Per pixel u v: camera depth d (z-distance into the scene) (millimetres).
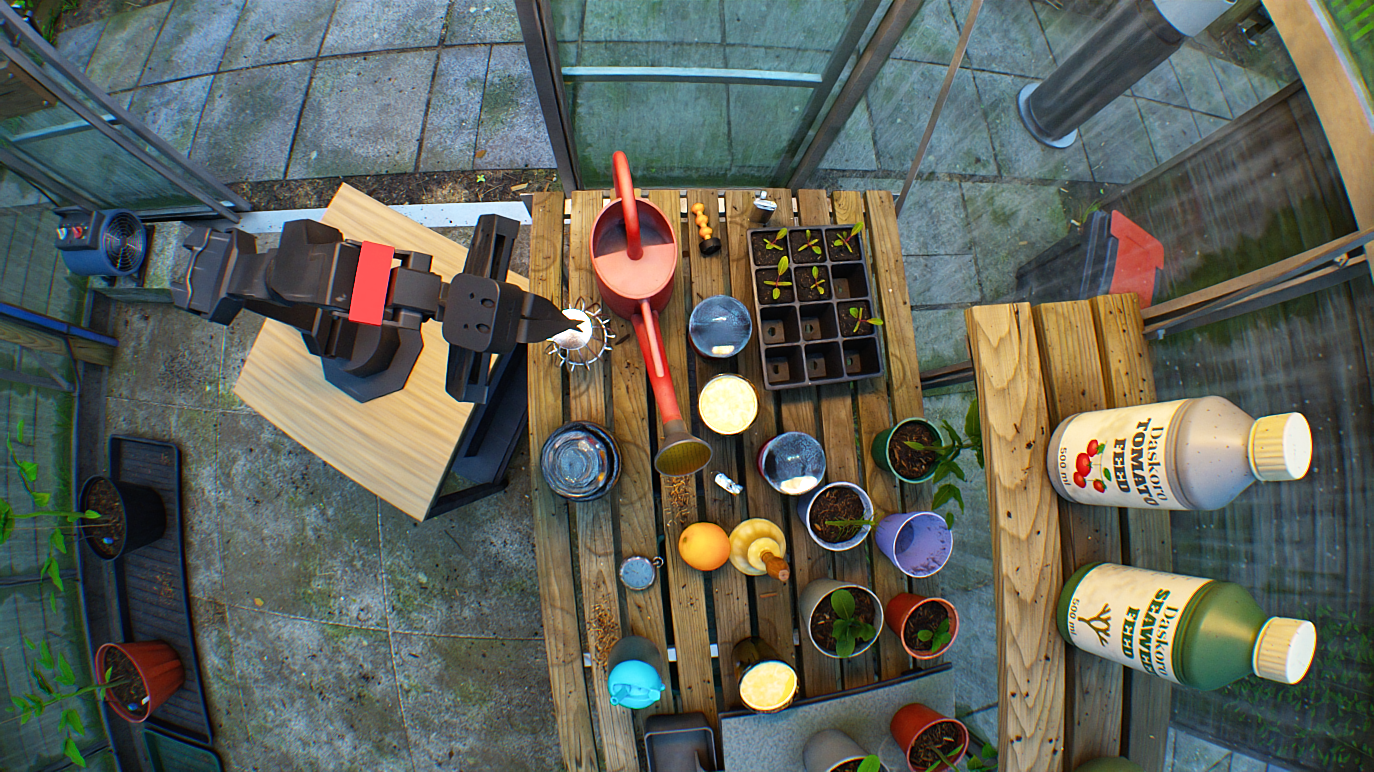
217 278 408
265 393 759
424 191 1550
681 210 858
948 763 486
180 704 825
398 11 1716
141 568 939
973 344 395
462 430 831
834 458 769
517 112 1687
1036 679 315
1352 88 225
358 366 749
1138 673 326
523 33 908
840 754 503
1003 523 349
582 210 808
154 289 1081
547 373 728
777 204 873
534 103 1708
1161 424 273
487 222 414
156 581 945
